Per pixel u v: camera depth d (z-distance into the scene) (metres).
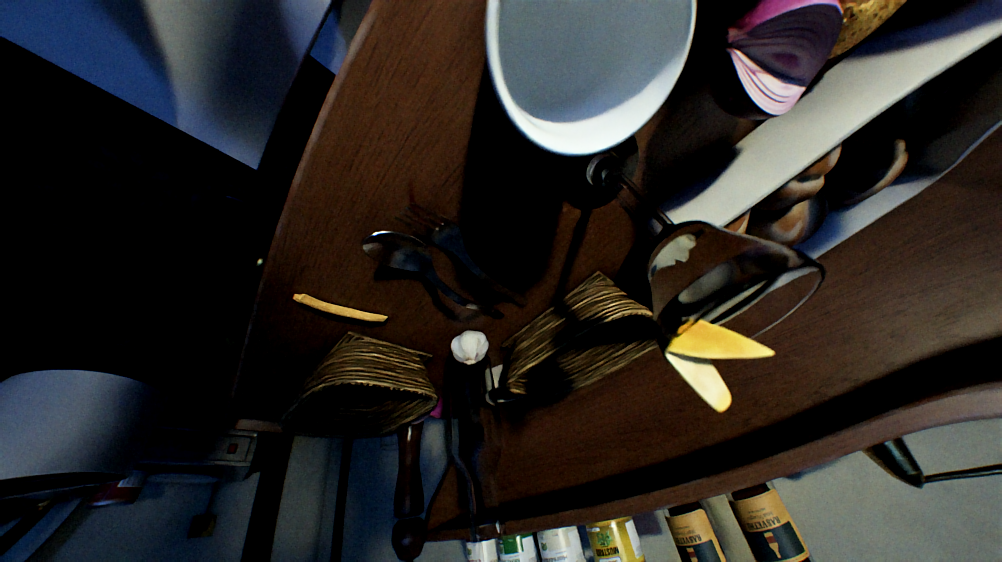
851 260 0.255
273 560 1.050
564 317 0.320
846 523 0.216
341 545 1.005
